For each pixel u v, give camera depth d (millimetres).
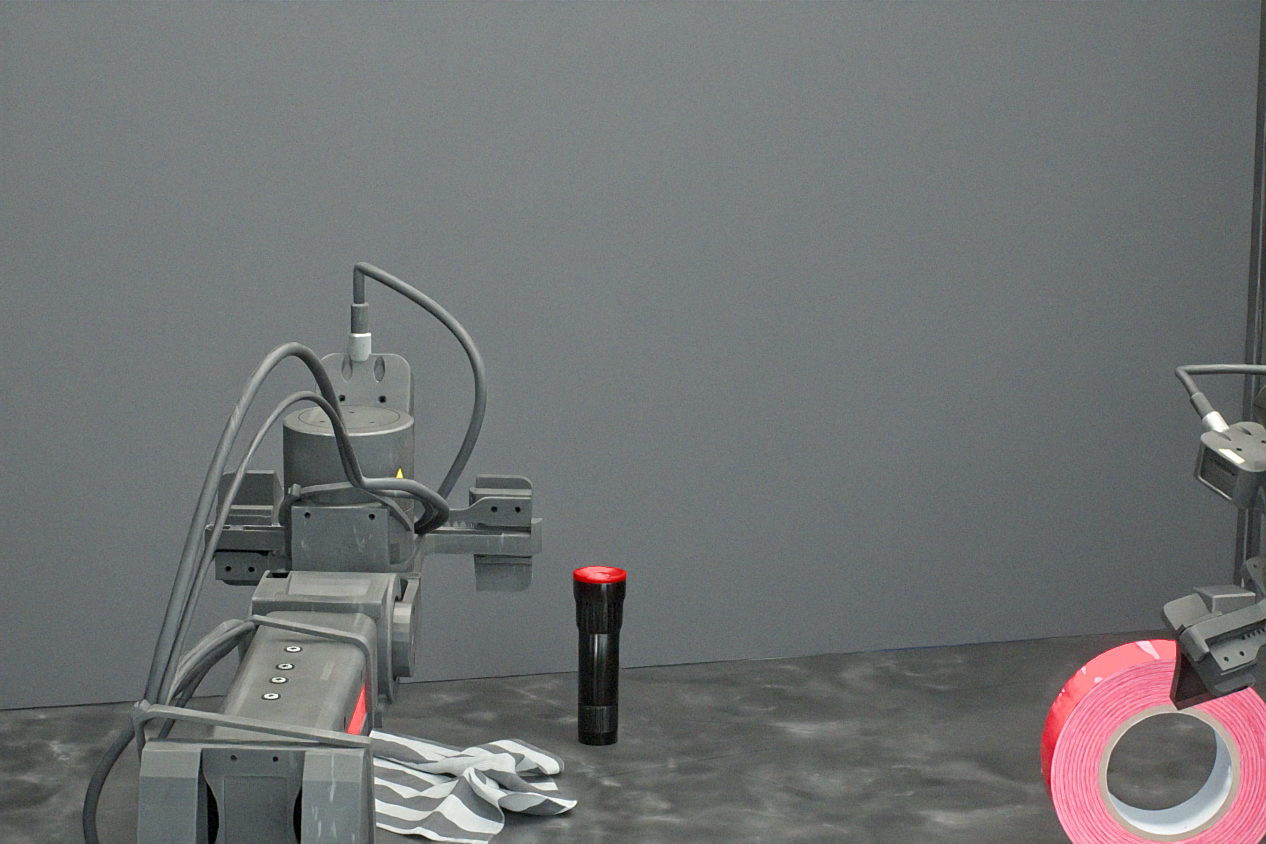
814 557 2325
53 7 2068
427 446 2210
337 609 1321
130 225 2111
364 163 2158
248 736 1159
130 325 2124
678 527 2284
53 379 2112
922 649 2363
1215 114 2371
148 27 2091
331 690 1215
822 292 2289
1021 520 2377
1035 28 2308
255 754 1132
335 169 2152
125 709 2151
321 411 1428
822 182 2274
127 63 2091
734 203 2254
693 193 2242
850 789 1983
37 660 2143
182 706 1282
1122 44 2334
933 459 2343
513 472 2234
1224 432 1683
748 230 2261
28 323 2100
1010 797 1969
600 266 2228
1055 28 2314
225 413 2157
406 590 1379
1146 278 2376
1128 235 2364
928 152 2297
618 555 2273
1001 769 2033
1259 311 2397
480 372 1428
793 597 2325
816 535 2322
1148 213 2367
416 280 2185
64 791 1948
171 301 2130
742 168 2251
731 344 2272
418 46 2156
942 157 2302
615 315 2239
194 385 2146
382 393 1470
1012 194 2326
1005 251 2332
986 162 2314
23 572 2129
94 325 2115
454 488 2222
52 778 1977
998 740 2105
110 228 2107
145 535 2153
